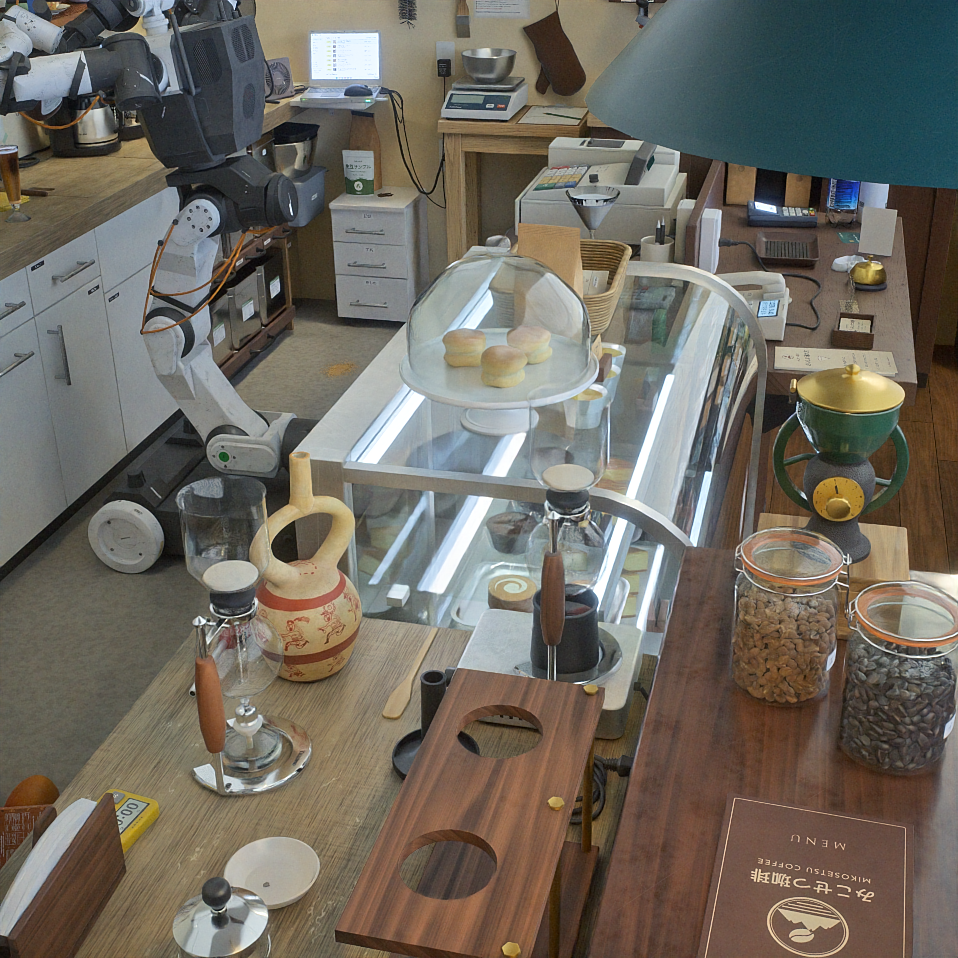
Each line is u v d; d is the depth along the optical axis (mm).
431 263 5318
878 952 991
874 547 1391
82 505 3889
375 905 990
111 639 3267
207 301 3344
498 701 1213
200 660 1319
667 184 3036
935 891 1055
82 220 3584
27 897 1134
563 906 1243
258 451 3500
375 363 1914
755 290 2660
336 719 1528
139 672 3140
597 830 1356
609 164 3218
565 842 1320
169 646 3236
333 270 5439
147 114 3131
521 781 1113
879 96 372
